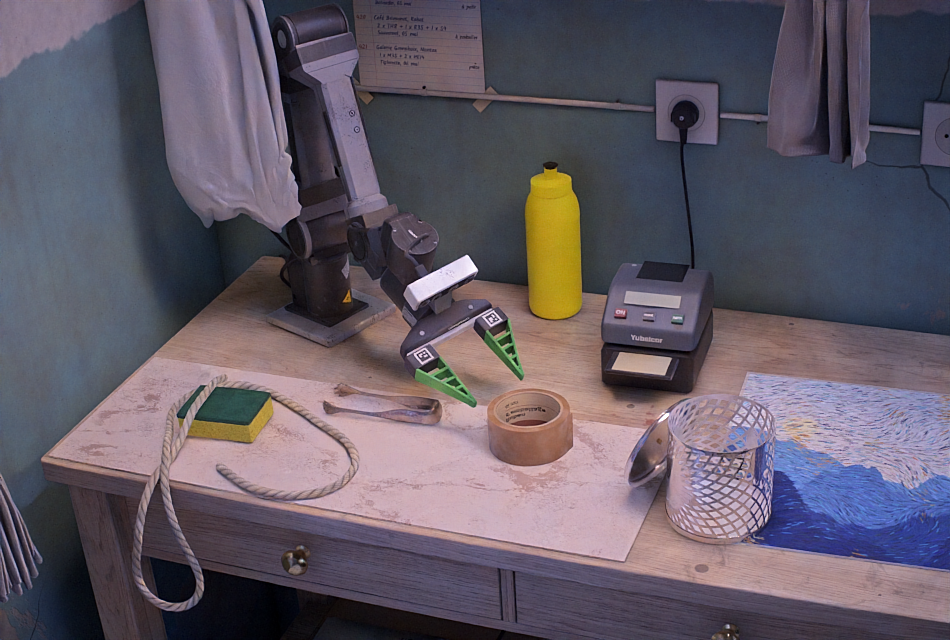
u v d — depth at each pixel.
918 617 1.422
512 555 1.567
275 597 2.611
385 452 1.742
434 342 1.778
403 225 1.782
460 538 1.586
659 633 1.595
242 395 1.811
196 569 1.732
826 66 1.583
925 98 1.793
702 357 1.859
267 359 1.965
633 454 1.577
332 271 1.998
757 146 1.903
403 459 1.726
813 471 1.657
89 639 2.056
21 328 1.836
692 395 1.823
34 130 1.812
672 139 1.932
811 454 1.688
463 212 2.107
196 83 1.864
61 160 1.875
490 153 2.048
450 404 1.831
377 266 1.831
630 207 2.009
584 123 1.976
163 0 1.830
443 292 1.747
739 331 1.962
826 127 1.620
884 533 1.545
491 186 2.071
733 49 1.854
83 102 1.904
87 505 1.803
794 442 1.713
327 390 1.878
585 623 1.625
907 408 1.763
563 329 1.994
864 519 1.569
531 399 1.755
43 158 1.838
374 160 2.119
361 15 2.017
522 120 2.007
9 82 1.752
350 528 1.632
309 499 1.662
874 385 1.818
